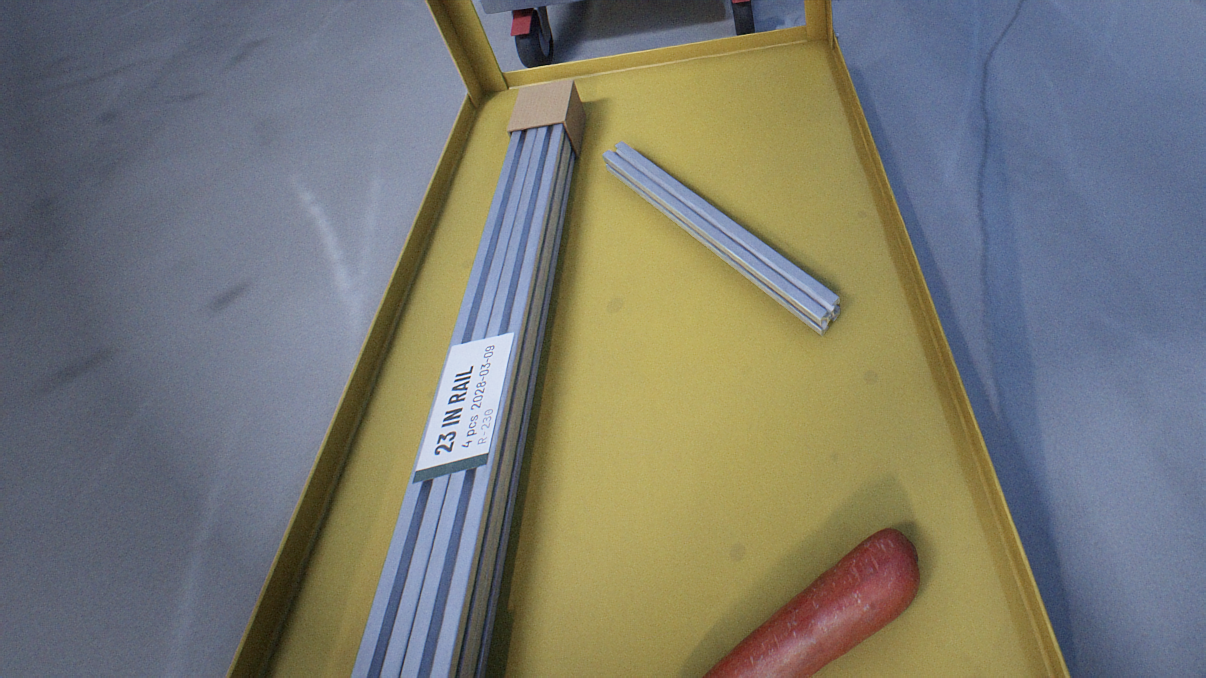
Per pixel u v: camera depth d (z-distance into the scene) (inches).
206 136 37.00
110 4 49.64
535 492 17.50
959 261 28.94
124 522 21.47
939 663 14.54
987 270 28.53
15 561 20.66
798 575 15.89
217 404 24.56
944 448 18.15
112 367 25.87
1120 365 24.94
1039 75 39.69
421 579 14.39
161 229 31.54
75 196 33.46
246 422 24.00
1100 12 45.29
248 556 20.62
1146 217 30.68
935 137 35.46
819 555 16.21
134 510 21.75
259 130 37.31
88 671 18.48
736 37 33.49
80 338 26.93
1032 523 20.83
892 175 33.25
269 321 27.35
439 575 14.43
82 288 28.91
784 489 17.42
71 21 47.73
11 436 23.80
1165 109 36.87
